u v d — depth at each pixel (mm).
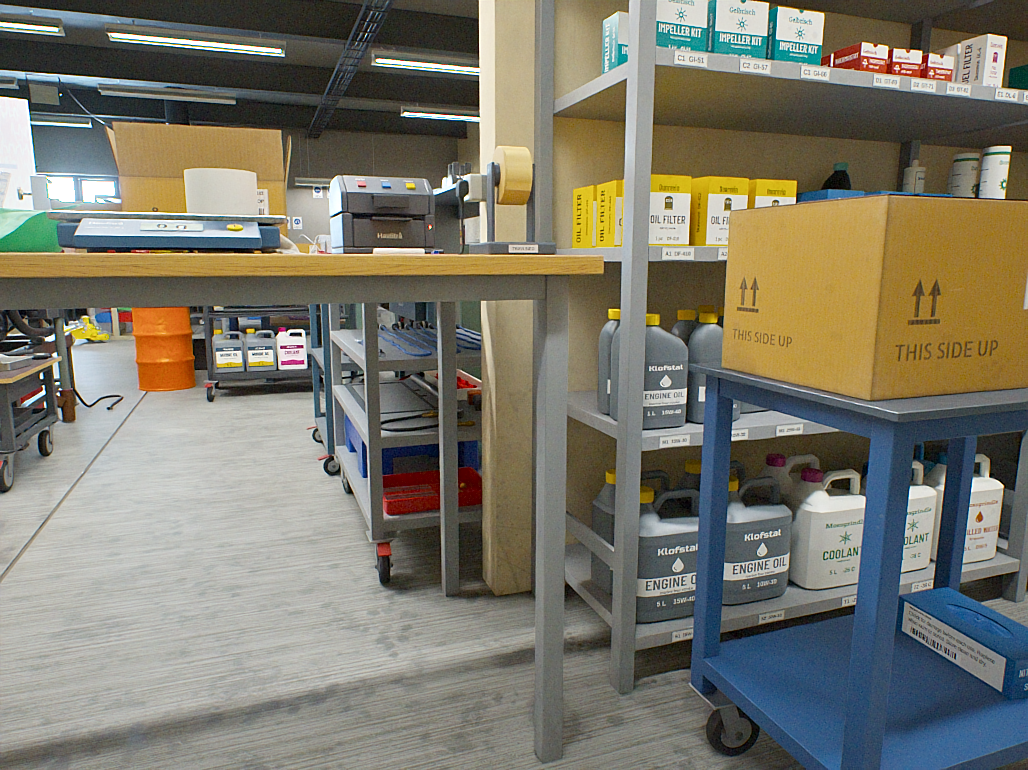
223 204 1017
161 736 1343
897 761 991
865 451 2277
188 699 1456
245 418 4052
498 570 1895
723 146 1916
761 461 2139
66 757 1286
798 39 1416
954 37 2124
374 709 1424
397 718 1396
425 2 6960
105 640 1682
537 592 1240
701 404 1485
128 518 2478
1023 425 923
